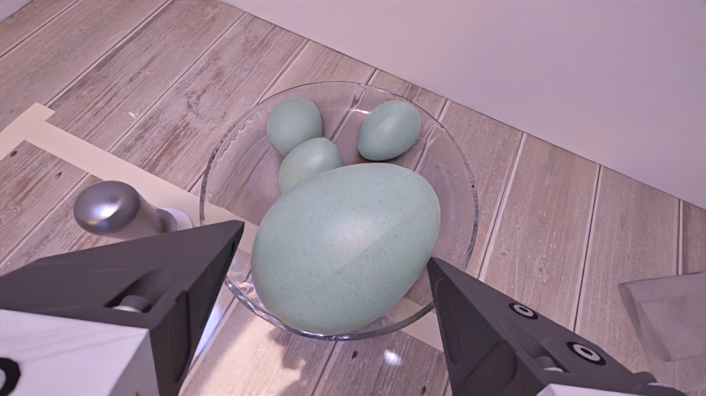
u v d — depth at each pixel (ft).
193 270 0.239
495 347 0.256
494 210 1.144
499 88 1.180
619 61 0.922
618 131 1.108
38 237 0.976
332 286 0.294
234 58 1.330
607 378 0.225
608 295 1.052
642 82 0.941
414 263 0.313
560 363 0.231
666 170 1.152
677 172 1.138
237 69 1.308
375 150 1.051
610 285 1.066
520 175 1.214
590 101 1.063
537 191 1.191
